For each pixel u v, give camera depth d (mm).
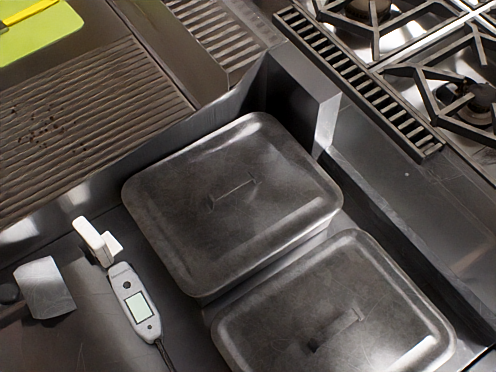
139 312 923
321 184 970
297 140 1069
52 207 952
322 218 932
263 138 1019
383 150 1153
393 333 865
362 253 940
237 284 971
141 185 967
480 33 1308
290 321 875
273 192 958
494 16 1422
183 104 1206
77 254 1009
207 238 911
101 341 926
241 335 863
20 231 948
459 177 1136
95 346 921
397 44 1419
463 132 1173
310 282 909
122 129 1164
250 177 942
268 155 999
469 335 934
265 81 1056
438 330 871
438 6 1372
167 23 1108
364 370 836
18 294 907
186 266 888
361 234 956
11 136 1158
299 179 973
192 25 1088
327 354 848
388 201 1088
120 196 1049
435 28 1358
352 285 907
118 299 940
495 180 1127
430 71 1245
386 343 857
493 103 1196
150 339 902
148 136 1160
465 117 1280
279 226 926
